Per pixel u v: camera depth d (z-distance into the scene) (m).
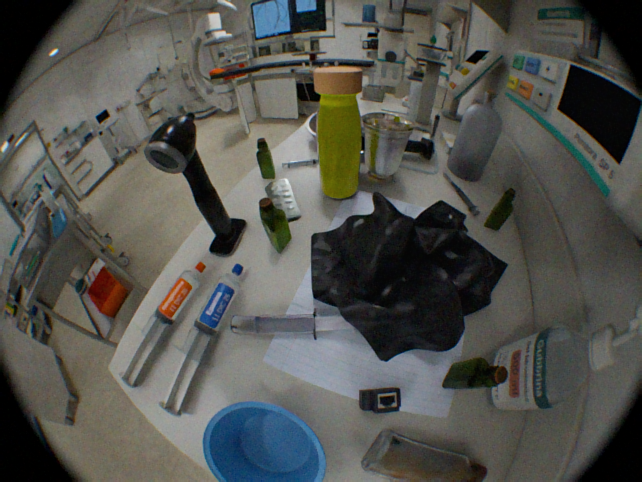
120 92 2.213
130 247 1.436
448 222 0.261
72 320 0.909
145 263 1.327
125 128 2.767
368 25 1.829
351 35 3.105
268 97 2.624
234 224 0.303
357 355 0.195
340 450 0.134
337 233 0.280
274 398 0.169
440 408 0.150
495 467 0.081
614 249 0.074
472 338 0.193
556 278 0.165
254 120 2.902
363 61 2.140
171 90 3.414
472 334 0.196
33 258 0.269
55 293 0.384
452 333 0.159
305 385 0.178
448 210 0.263
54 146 1.250
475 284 0.216
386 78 0.843
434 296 0.173
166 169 0.167
